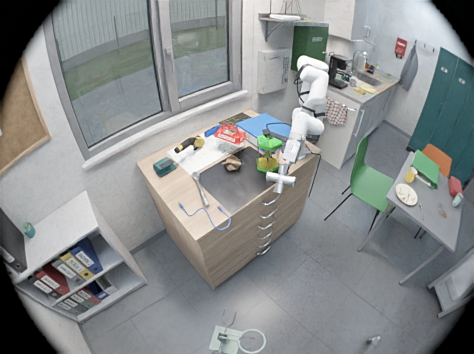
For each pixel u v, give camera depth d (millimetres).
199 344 1306
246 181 1270
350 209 2200
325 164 2670
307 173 1546
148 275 1677
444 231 1098
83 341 1065
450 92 1915
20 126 670
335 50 2252
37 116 733
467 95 1696
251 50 1515
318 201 2270
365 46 2735
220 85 1536
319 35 1681
